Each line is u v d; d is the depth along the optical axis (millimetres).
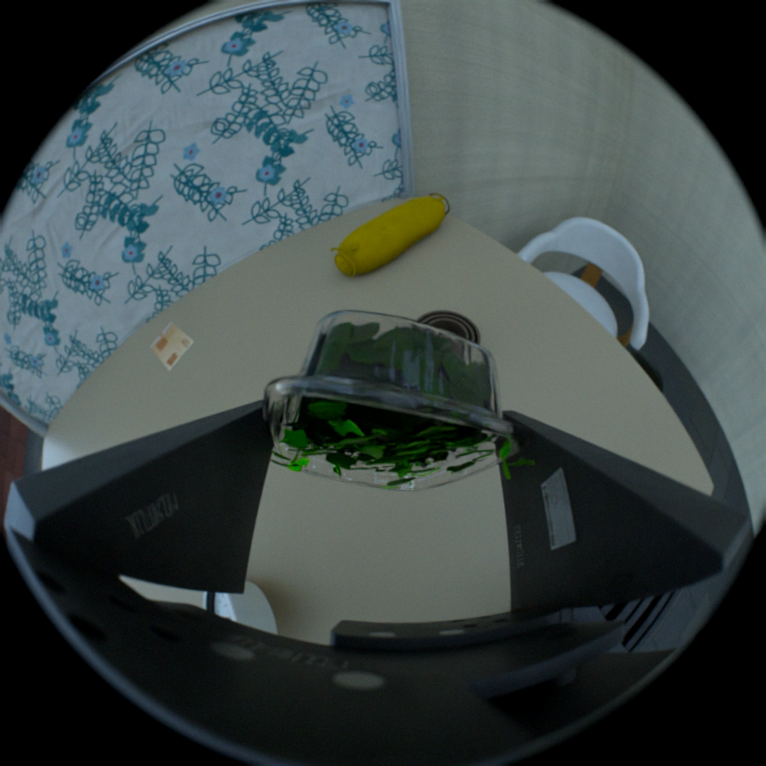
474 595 193
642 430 248
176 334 413
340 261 398
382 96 357
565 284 930
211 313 428
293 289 430
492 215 847
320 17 140
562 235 860
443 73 353
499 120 518
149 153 222
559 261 1413
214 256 465
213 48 118
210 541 52
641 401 269
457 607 189
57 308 253
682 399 1029
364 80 311
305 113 331
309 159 419
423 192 654
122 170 206
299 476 273
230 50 141
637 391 278
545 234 876
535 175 763
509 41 247
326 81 286
